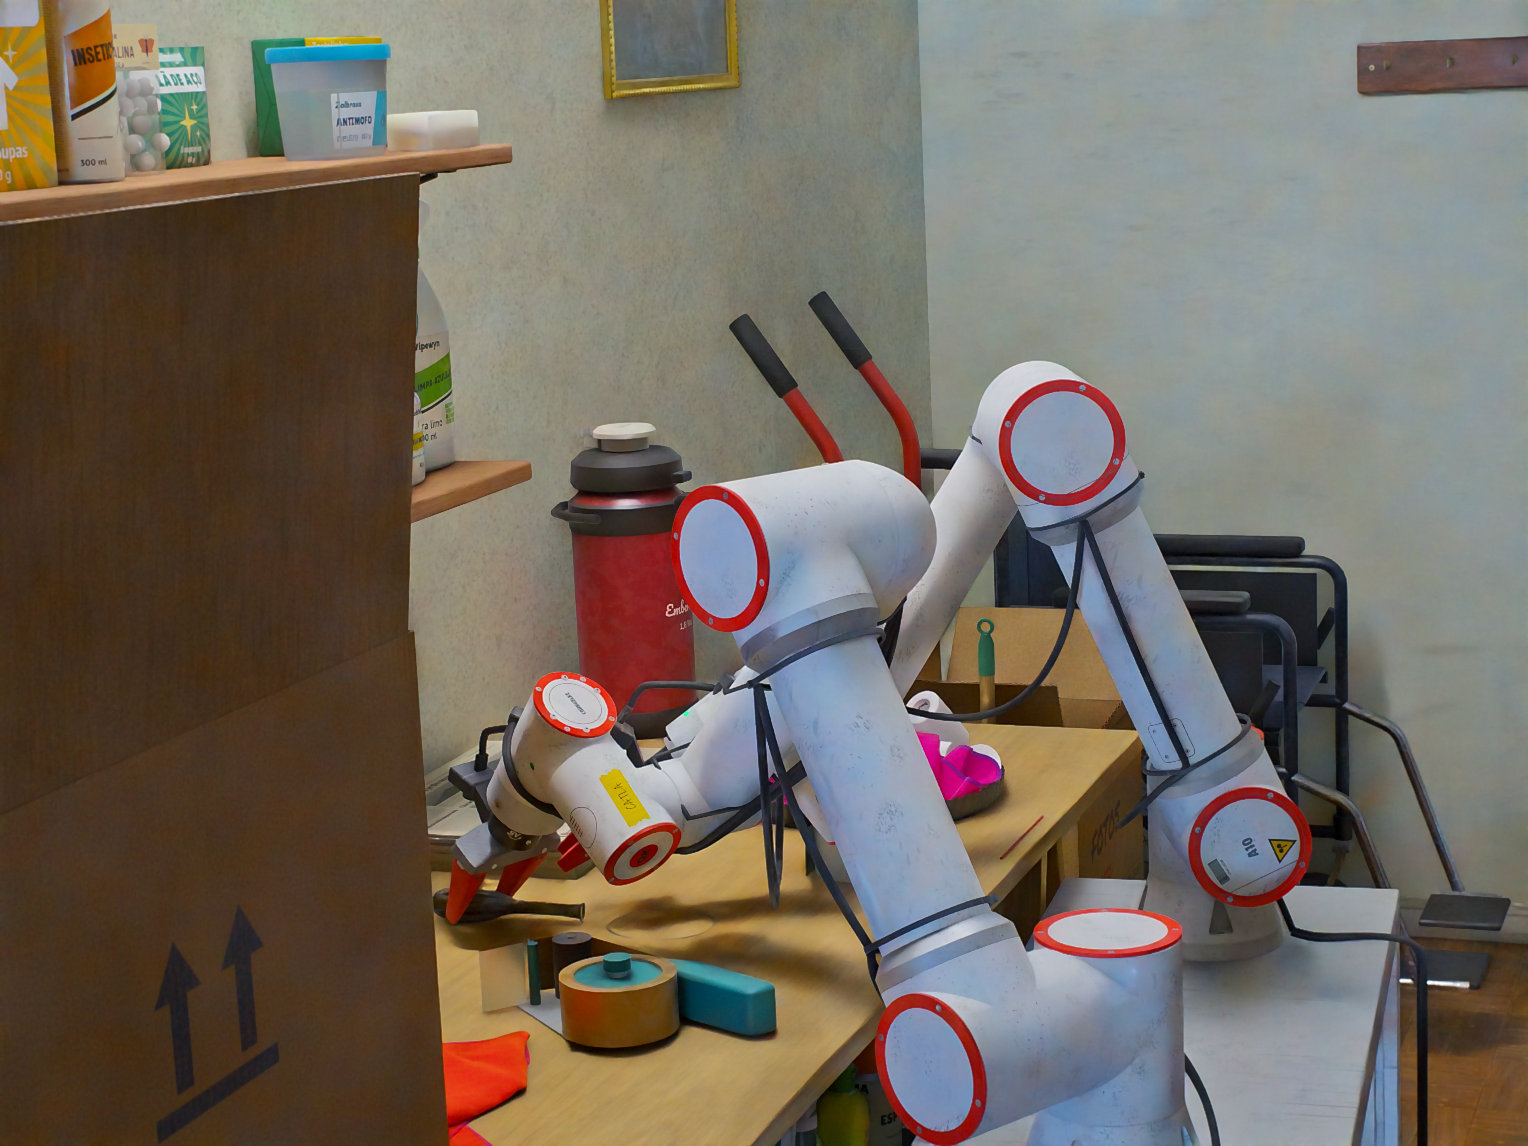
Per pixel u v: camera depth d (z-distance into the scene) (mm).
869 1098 3075
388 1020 1834
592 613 3417
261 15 2861
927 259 4967
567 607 3587
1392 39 4623
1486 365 4667
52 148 2303
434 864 2912
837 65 4505
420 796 1869
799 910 2725
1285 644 4228
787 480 2233
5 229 1380
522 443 3453
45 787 1474
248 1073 1671
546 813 2597
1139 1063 2200
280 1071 1706
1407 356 4709
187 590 1582
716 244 4036
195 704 1606
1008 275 4921
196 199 1544
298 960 1723
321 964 1750
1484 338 4660
